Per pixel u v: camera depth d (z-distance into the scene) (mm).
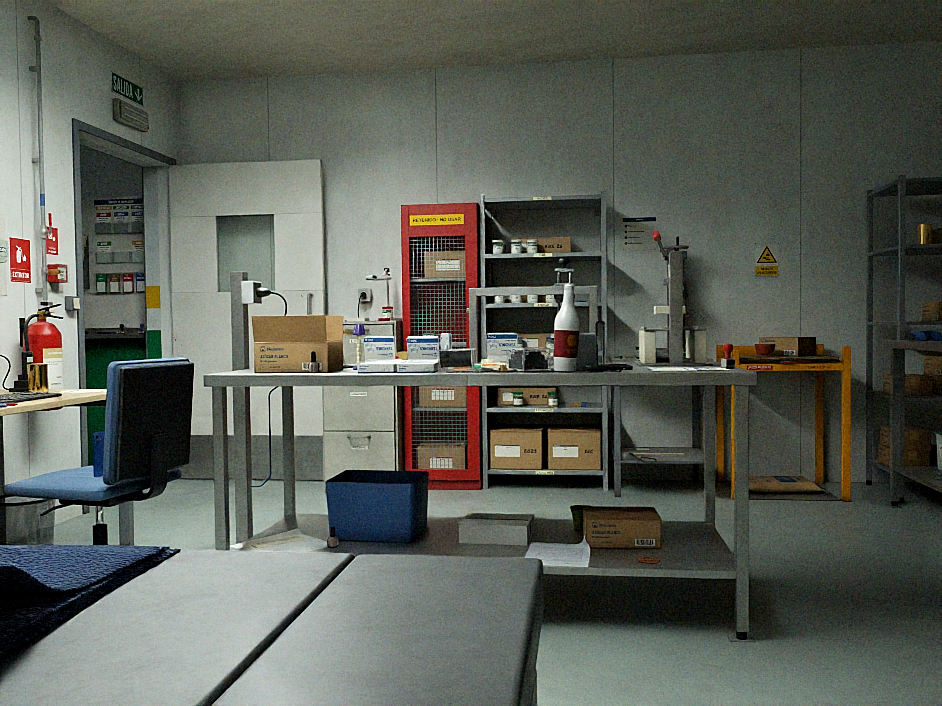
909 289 5147
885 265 5160
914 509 4445
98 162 5814
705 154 5278
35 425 4182
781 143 5216
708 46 5122
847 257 5188
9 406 2939
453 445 5217
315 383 2763
